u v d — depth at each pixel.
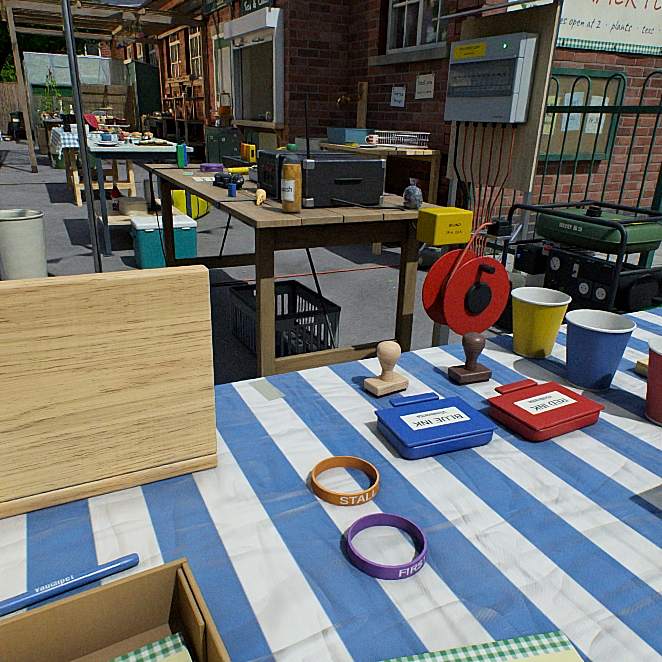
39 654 0.349
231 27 6.113
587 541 0.482
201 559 0.449
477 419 0.624
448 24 4.255
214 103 9.685
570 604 0.419
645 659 0.380
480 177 3.725
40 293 0.442
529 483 0.555
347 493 0.532
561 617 0.408
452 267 1.801
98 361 0.478
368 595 0.421
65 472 0.497
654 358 0.653
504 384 0.759
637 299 2.619
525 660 0.372
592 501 0.532
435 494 0.534
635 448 0.620
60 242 4.613
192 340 0.508
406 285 2.080
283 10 5.298
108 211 4.627
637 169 5.094
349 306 3.297
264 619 0.398
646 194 5.253
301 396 0.710
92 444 0.499
